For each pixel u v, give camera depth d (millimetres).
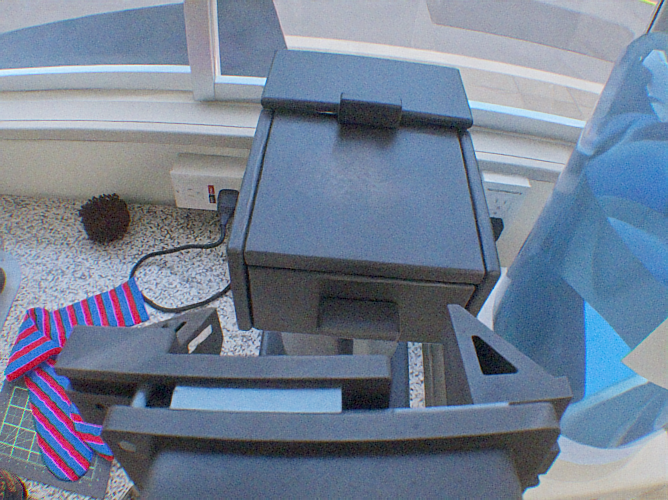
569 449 458
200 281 648
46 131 605
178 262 664
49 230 678
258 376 110
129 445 100
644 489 482
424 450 98
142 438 98
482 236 325
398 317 323
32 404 502
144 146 654
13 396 507
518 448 101
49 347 538
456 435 96
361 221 322
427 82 420
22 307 589
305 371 112
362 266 303
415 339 372
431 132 392
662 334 285
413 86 413
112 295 616
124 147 656
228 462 96
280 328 367
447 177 358
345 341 419
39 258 644
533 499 467
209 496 89
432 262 306
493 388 136
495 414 100
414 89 410
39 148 655
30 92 660
